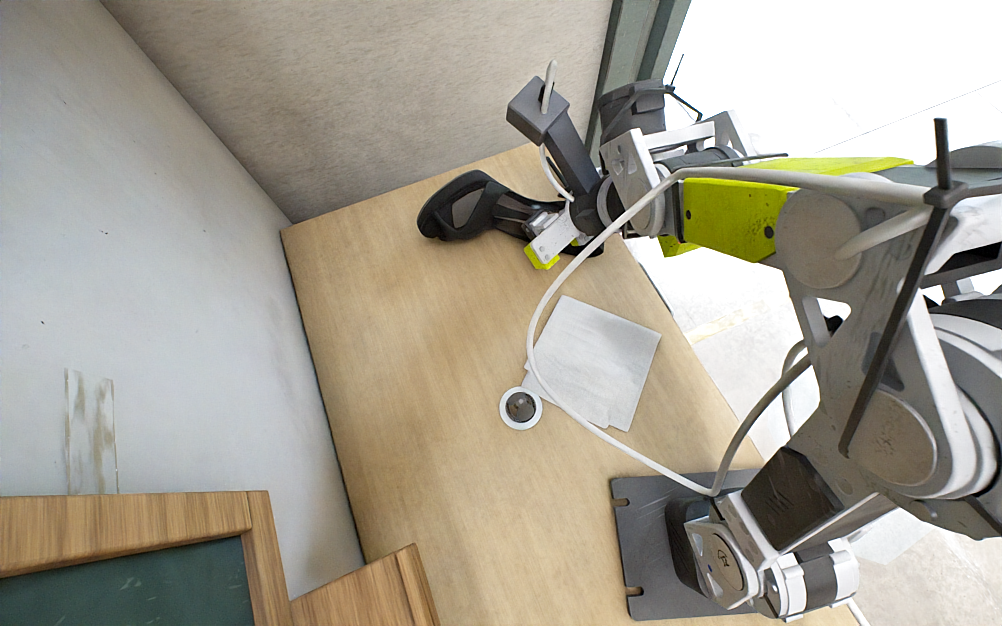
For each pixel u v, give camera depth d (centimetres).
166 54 40.8
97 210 25.2
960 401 12.8
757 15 194.1
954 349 12.8
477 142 67.0
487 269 53.8
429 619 23.7
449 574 40.7
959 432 12.6
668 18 89.4
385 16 45.7
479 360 49.0
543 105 35.2
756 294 139.7
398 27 47.3
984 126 166.3
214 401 28.8
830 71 178.9
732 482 42.5
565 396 47.0
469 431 45.9
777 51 184.4
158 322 26.5
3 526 12.8
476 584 40.3
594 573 40.5
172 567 18.8
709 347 132.7
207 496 21.6
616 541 41.5
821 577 25.7
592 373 47.6
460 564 41.0
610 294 52.1
